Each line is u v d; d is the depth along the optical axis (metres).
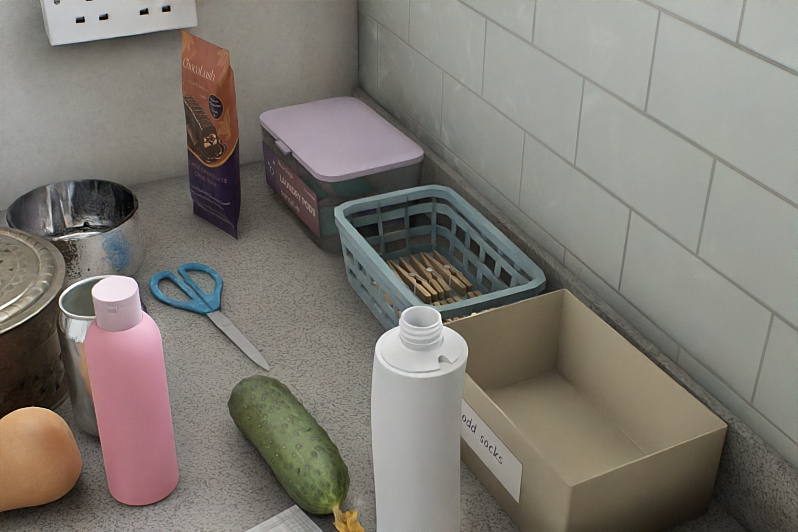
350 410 0.844
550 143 0.877
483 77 0.956
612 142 0.797
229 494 0.763
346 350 0.912
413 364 0.587
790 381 0.678
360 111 1.116
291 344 0.919
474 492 0.768
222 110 0.996
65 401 0.849
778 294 0.670
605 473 0.672
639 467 0.686
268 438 0.753
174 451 0.756
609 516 0.697
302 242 1.066
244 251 1.050
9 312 0.782
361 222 0.997
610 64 0.778
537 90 0.877
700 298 0.742
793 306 0.660
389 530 0.656
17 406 0.808
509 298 0.859
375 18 1.145
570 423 0.832
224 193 1.041
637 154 0.772
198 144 1.043
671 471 0.706
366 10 1.162
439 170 1.061
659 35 0.720
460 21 0.972
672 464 0.702
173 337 0.925
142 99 1.128
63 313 0.764
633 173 0.781
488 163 0.983
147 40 1.099
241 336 0.921
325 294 0.986
